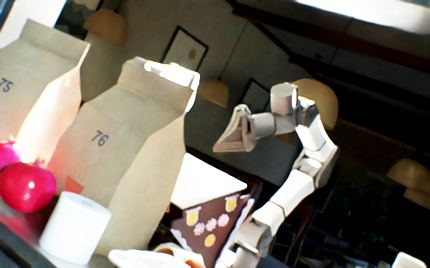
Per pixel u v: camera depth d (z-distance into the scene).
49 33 1.250
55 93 1.180
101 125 1.050
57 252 0.869
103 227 0.903
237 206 1.151
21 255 0.868
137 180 0.992
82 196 1.005
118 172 0.973
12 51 1.256
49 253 0.868
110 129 1.032
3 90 1.189
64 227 0.871
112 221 0.979
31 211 1.000
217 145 1.499
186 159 1.239
